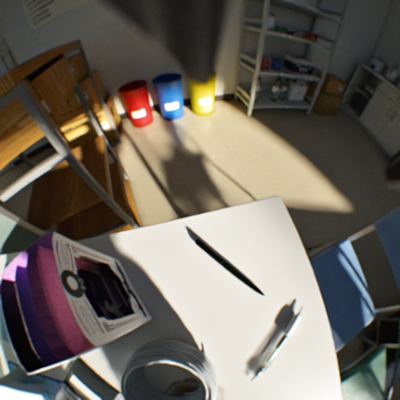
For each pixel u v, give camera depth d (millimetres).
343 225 967
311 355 156
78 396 109
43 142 1421
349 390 203
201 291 221
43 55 216
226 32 1045
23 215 1058
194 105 1505
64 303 100
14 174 1360
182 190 1135
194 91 1352
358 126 1655
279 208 282
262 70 1159
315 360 150
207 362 146
